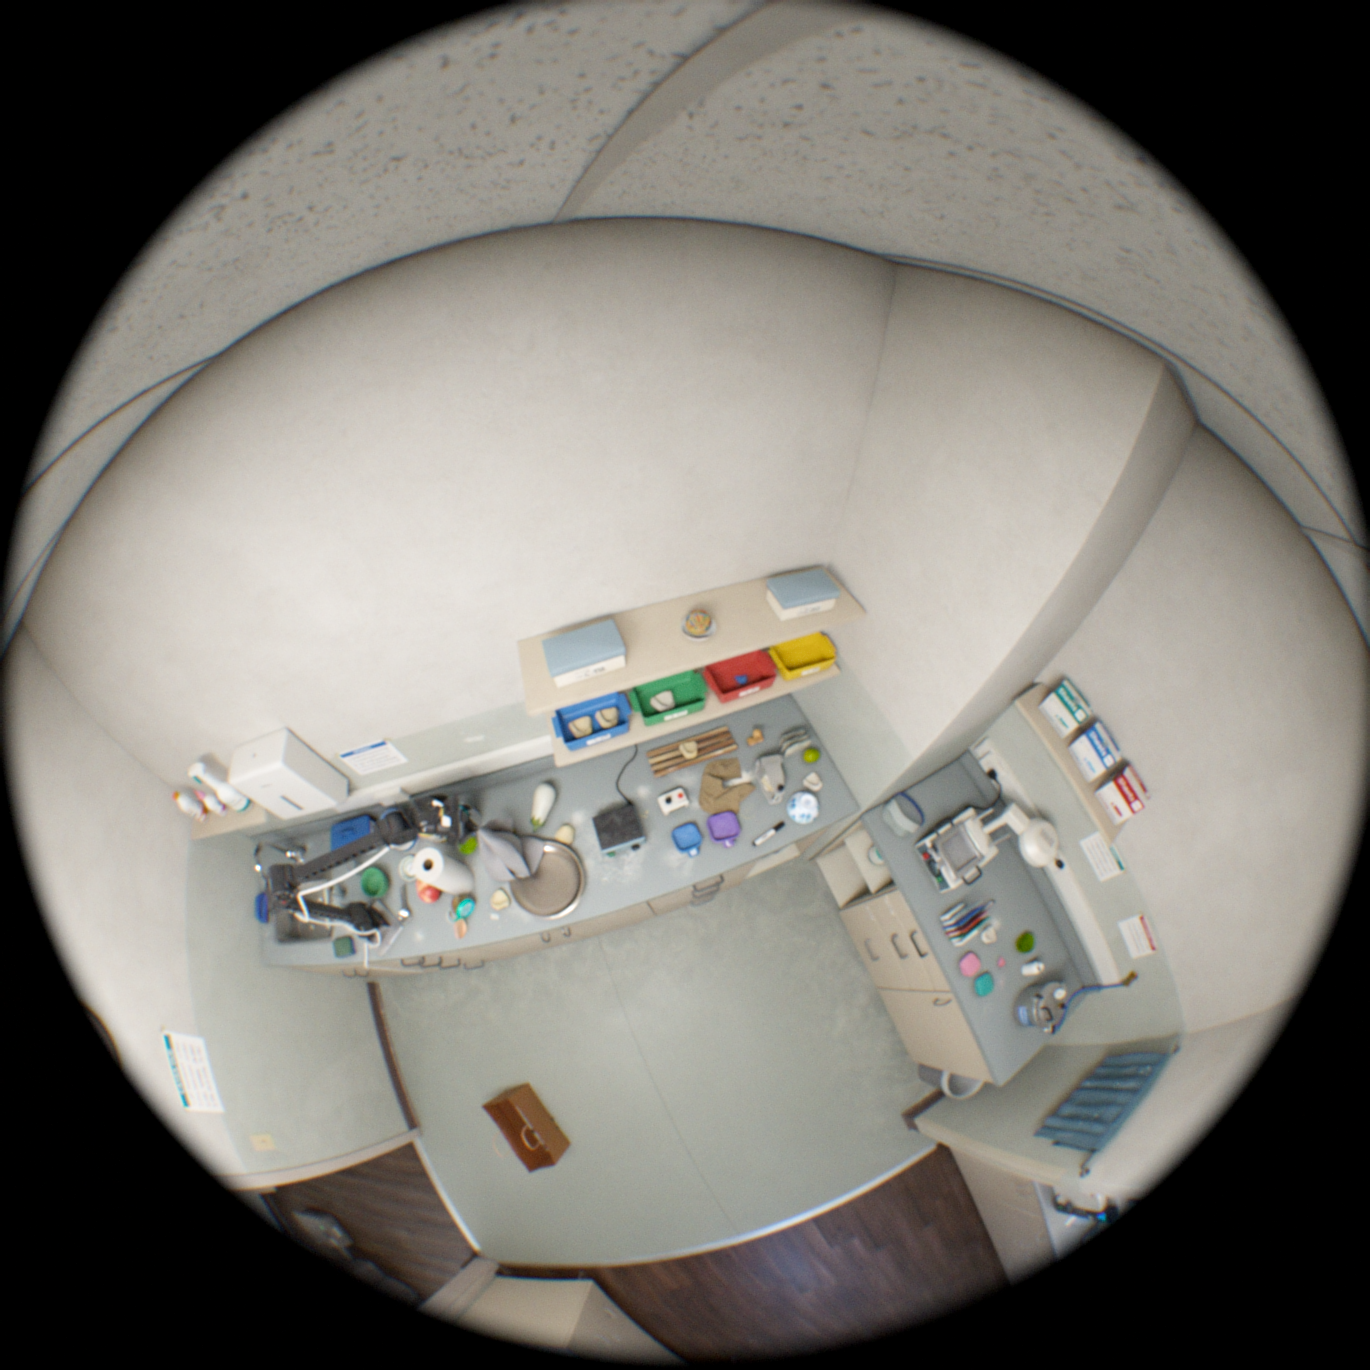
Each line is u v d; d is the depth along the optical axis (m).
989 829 1.190
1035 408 0.450
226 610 0.532
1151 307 0.096
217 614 0.521
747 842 1.328
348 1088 0.779
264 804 0.822
